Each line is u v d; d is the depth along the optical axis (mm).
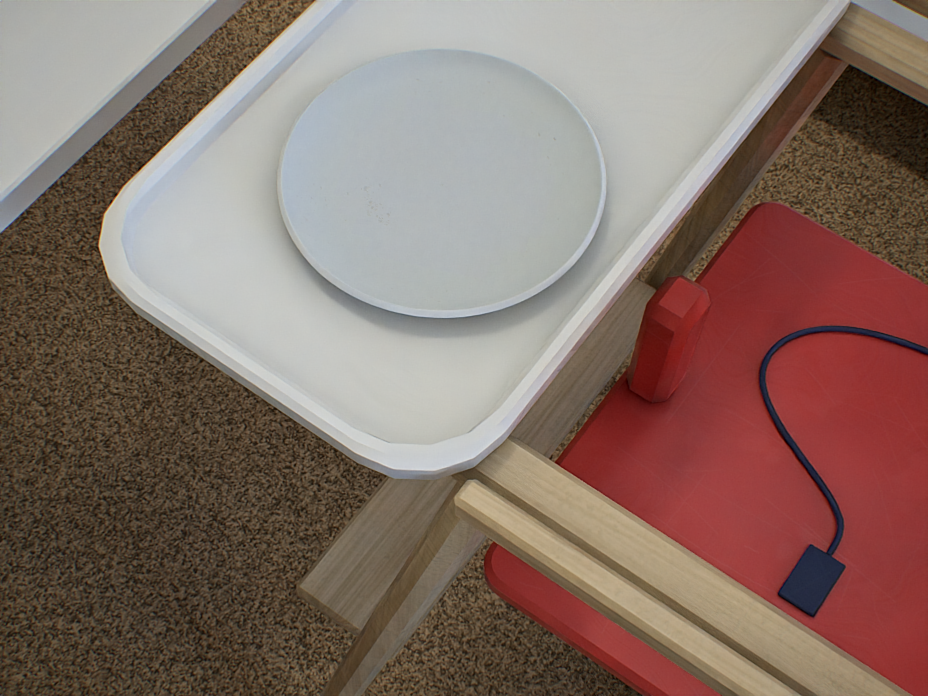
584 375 1185
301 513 1460
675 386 902
